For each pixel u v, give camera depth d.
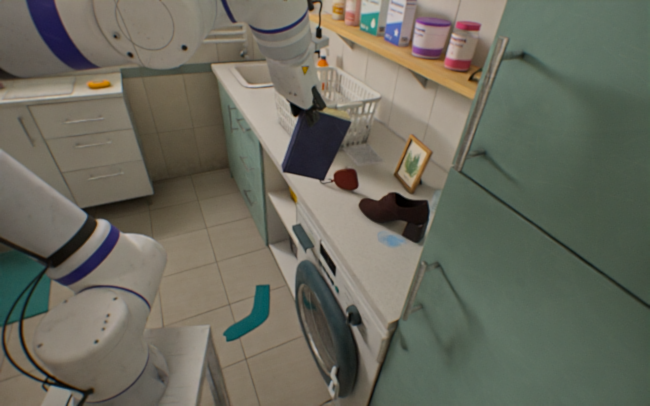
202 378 0.878
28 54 0.351
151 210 2.403
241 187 2.404
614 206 0.338
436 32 1.072
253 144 1.743
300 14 0.510
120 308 0.675
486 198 0.479
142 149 2.352
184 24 0.340
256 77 2.299
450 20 1.161
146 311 0.768
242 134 1.942
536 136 0.393
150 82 2.262
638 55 0.295
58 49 0.351
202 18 0.364
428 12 1.240
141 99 2.297
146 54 0.352
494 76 0.381
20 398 1.412
